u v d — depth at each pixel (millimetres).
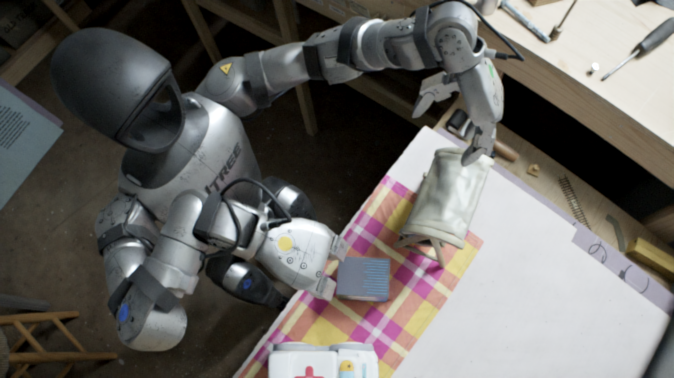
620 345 711
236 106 571
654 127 624
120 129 370
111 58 342
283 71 531
